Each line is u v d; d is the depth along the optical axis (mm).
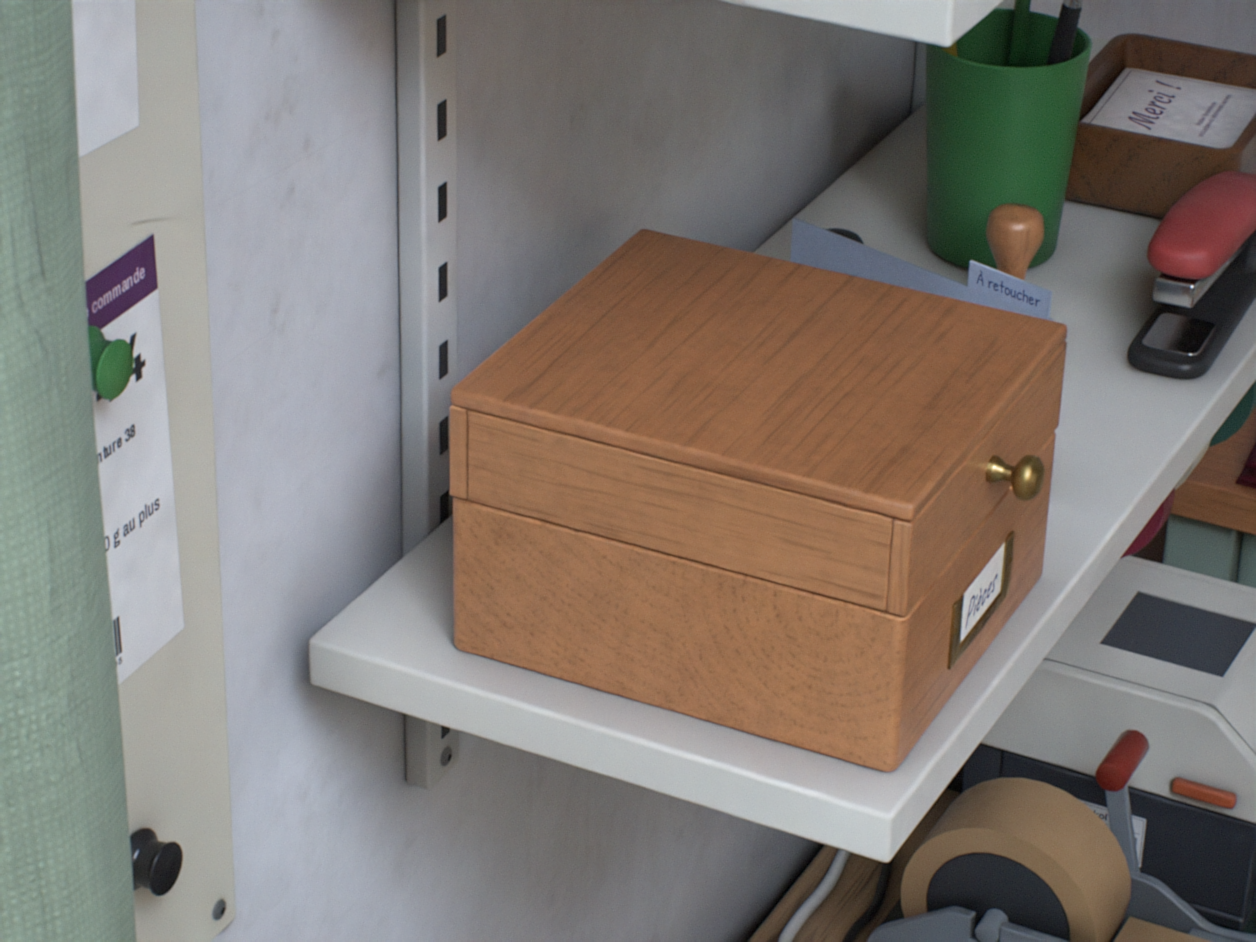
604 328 1150
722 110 1420
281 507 1150
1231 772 1622
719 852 1646
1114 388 1346
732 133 1436
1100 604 1701
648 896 1570
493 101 1222
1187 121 1531
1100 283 1434
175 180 1025
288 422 1140
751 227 1483
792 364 1129
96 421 1017
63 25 558
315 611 1192
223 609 1131
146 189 1011
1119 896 1555
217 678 1126
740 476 1069
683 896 1614
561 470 1101
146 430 1044
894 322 1159
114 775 647
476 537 1131
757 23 1432
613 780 1494
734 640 1100
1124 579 1724
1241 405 1554
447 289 1198
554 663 1139
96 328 999
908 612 1069
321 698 1213
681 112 1381
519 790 1400
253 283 1096
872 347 1141
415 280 1183
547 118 1267
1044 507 1190
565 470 1100
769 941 1652
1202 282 1349
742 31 1419
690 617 1104
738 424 1089
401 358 1202
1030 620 1185
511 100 1235
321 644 1161
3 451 509
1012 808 1548
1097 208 1504
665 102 1363
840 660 1083
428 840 1328
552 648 1137
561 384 1112
